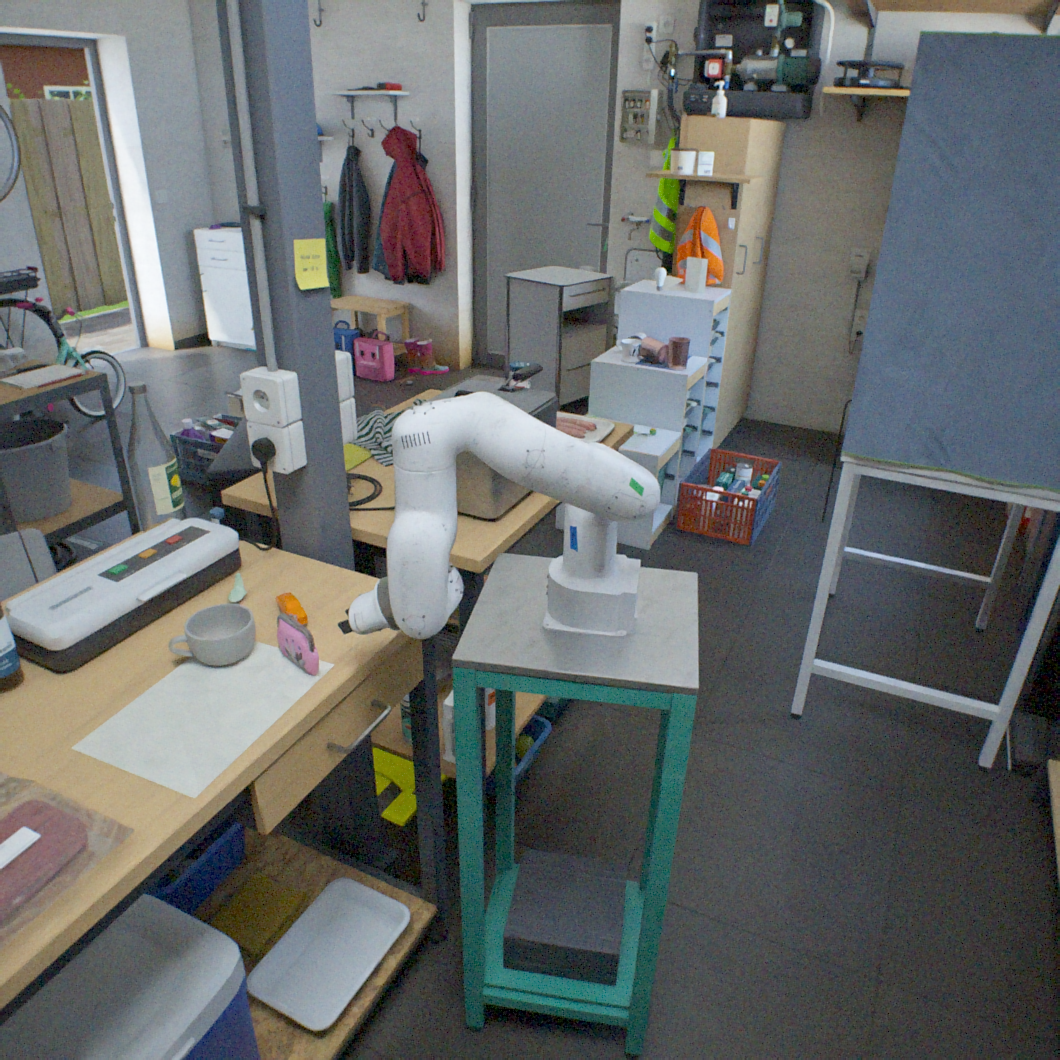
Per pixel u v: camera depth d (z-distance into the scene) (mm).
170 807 949
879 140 4102
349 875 1771
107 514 2646
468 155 5269
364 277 5824
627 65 4480
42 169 6464
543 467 962
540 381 4466
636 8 4336
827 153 4232
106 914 872
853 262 4386
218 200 6111
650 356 3553
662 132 4550
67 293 6931
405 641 1318
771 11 3804
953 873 1972
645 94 4499
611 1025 1621
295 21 1161
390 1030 1598
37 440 2639
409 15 4890
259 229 1250
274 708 1116
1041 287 1731
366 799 1865
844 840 2066
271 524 1770
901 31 3861
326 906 1669
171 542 1365
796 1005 1663
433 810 1582
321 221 1313
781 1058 1562
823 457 4470
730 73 4041
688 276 3722
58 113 6450
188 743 1047
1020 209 1690
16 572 1631
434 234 5306
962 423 1927
